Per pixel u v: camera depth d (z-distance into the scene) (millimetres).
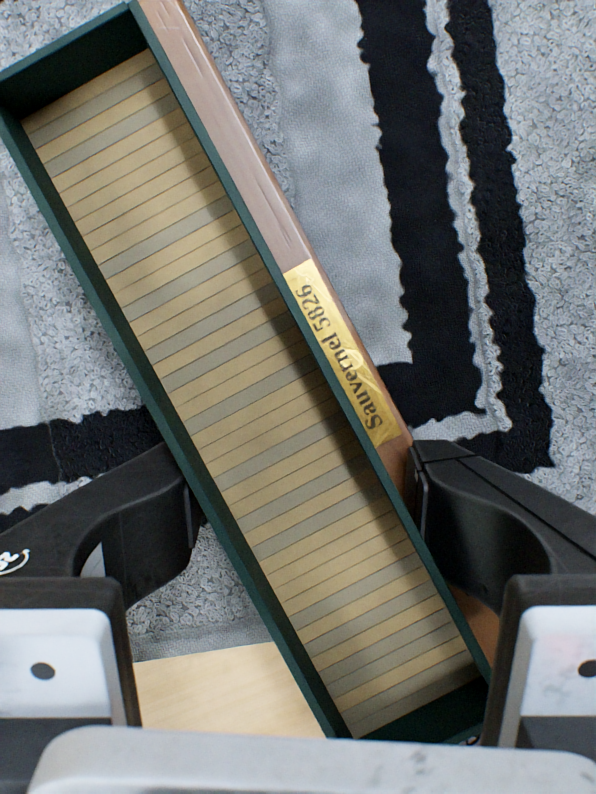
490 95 156
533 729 71
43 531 105
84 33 114
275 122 157
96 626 70
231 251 129
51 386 161
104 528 110
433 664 133
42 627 69
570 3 154
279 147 157
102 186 129
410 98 156
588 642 68
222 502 129
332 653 133
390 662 133
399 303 159
